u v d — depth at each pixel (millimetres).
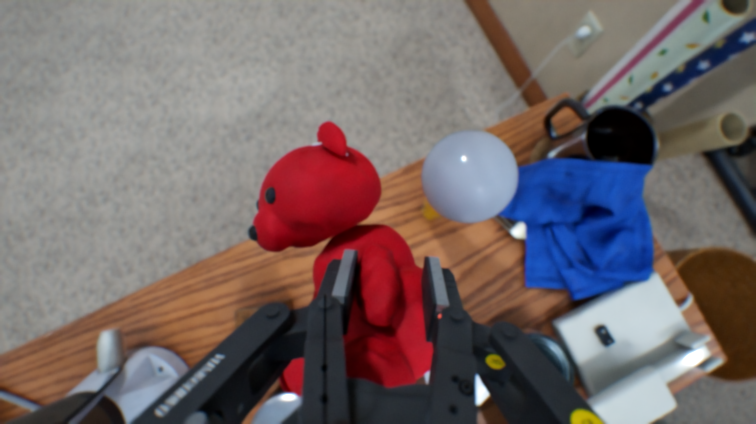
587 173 312
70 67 1215
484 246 392
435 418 75
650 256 373
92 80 1206
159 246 1101
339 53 1229
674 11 501
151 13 1256
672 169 1159
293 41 1237
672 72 627
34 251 1095
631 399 310
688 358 333
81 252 1096
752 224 1103
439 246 392
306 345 92
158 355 350
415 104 1195
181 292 380
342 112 1188
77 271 1085
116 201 1127
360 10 1262
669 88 639
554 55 983
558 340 374
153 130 1173
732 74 591
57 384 362
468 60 1227
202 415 76
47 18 1251
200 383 84
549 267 379
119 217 1117
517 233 383
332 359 89
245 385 94
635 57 592
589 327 355
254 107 1190
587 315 358
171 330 373
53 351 368
